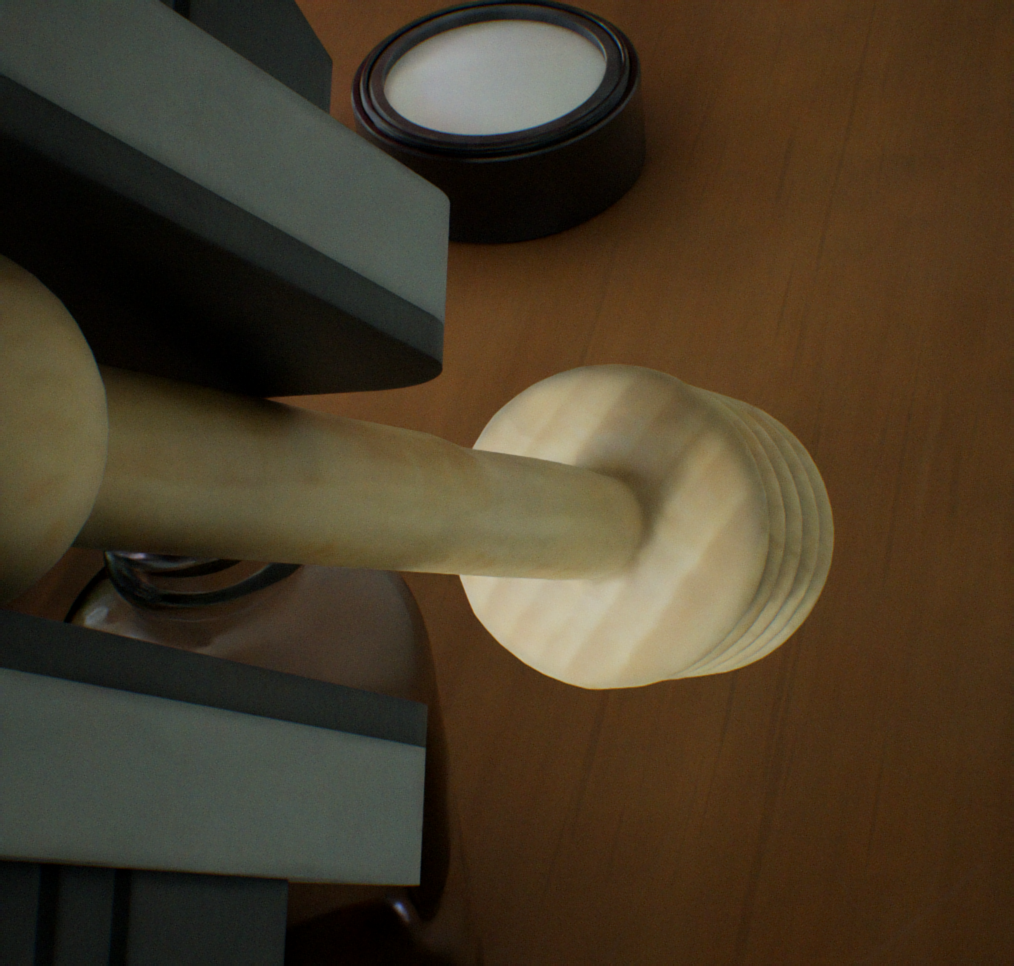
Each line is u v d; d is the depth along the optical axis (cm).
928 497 34.7
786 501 15.7
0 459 6.8
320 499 9.7
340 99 44.1
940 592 33.3
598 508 13.5
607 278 39.3
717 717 32.0
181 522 8.6
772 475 15.2
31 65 6.7
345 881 8.7
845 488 35.0
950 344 37.2
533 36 41.7
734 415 15.3
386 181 8.7
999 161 40.6
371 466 10.2
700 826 30.6
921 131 41.5
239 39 8.6
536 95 40.3
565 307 38.9
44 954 7.3
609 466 14.7
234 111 7.8
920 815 30.4
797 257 39.2
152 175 7.3
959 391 36.4
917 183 40.4
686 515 14.6
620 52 41.0
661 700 32.3
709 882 29.9
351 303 8.4
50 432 7.0
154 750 7.2
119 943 7.7
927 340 37.3
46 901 7.4
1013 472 34.9
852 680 32.2
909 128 41.6
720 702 32.2
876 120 41.9
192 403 8.7
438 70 41.1
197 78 7.6
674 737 31.8
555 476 13.0
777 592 15.7
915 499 34.7
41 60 6.8
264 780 7.7
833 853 30.1
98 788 6.9
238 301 8.3
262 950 8.5
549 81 40.5
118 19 7.2
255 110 7.9
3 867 7.1
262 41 8.8
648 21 45.1
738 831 30.5
